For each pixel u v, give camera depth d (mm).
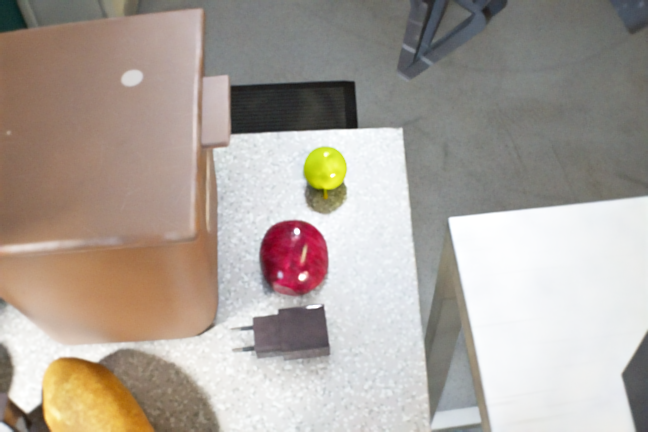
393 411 555
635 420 656
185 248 468
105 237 435
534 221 784
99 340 578
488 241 773
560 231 776
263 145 691
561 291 740
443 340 977
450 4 2095
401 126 1862
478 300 738
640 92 1904
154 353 586
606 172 1770
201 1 2138
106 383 510
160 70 504
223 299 609
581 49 1991
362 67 1972
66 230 439
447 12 2077
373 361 577
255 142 693
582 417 669
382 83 1940
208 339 591
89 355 586
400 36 2030
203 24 531
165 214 442
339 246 632
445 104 1896
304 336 568
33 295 495
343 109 1889
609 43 2003
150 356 585
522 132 1841
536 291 741
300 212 651
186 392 568
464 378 1513
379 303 603
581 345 708
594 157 1795
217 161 683
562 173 1772
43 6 1760
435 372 1073
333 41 2027
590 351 704
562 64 1962
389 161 676
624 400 675
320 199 657
